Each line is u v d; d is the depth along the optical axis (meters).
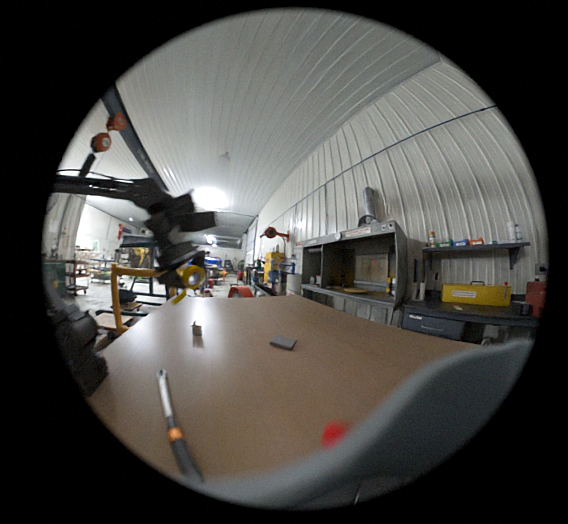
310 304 1.061
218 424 0.095
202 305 0.735
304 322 0.681
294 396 0.202
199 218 0.161
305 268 2.056
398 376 0.210
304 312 0.853
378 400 0.155
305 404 0.178
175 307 0.581
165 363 0.188
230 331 0.489
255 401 0.175
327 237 1.555
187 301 0.738
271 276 3.367
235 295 2.211
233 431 0.090
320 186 2.677
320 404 0.176
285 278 2.812
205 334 0.414
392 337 0.433
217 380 0.210
